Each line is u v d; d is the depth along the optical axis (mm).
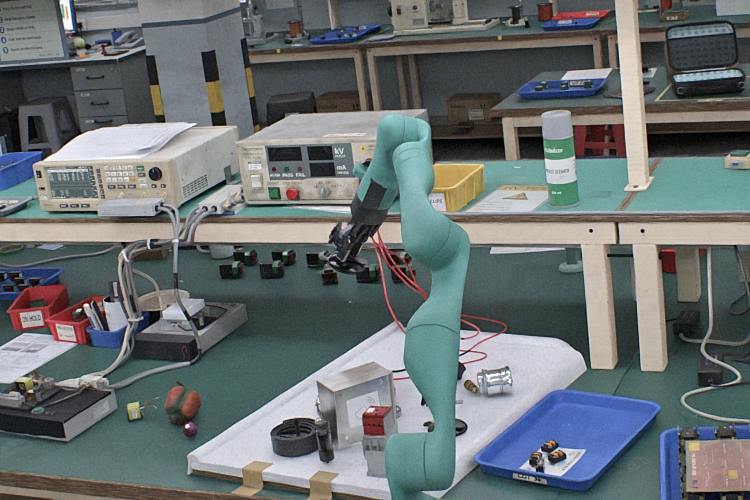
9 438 2901
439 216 2283
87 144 3415
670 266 3414
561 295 3356
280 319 3440
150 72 6518
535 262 3632
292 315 3458
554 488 2389
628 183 2964
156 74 6509
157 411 2952
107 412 2958
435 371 2124
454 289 2251
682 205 2768
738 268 3385
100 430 2886
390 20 8696
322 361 3123
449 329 2177
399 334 3138
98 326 3391
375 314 3389
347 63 8911
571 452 2507
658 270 2766
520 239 2852
